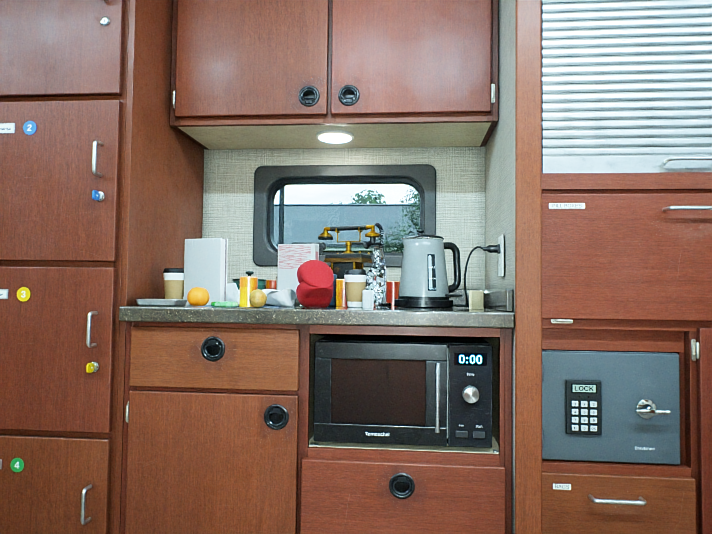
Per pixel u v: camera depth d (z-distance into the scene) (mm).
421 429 1473
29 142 1571
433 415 1472
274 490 1467
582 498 1520
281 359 1480
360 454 1471
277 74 1762
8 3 1595
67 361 1534
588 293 1542
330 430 1495
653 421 1545
